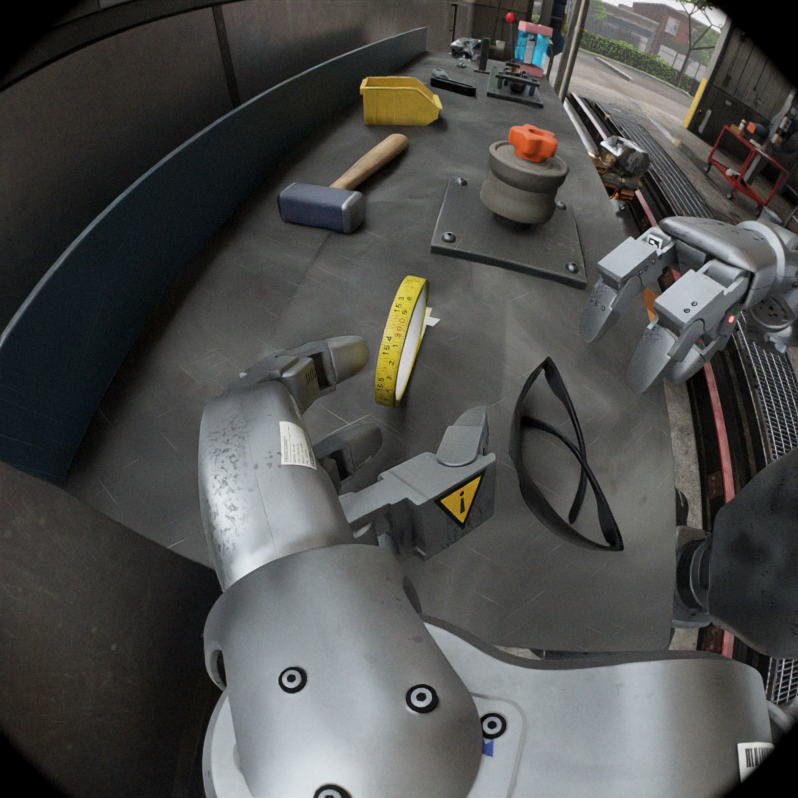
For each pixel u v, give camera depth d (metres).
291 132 0.452
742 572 0.203
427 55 1.005
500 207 0.326
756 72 2.458
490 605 0.203
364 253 0.349
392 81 0.526
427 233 0.368
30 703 0.223
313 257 0.347
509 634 0.194
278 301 0.317
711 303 0.138
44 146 0.200
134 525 0.218
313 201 0.337
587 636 0.189
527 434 0.259
